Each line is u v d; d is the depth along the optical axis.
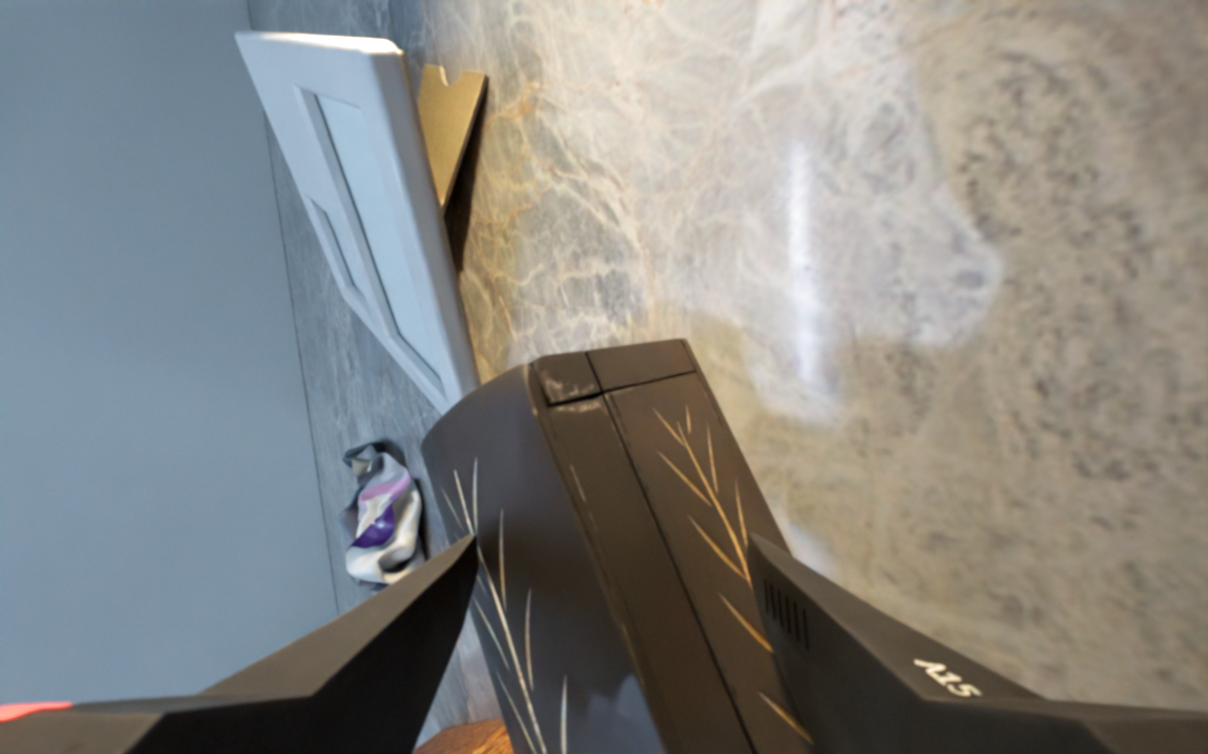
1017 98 0.089
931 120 0.099
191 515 0.533
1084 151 0.084
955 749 0.056
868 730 0.071
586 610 0.096
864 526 0.120
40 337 0.453
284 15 0.454
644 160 0.157
